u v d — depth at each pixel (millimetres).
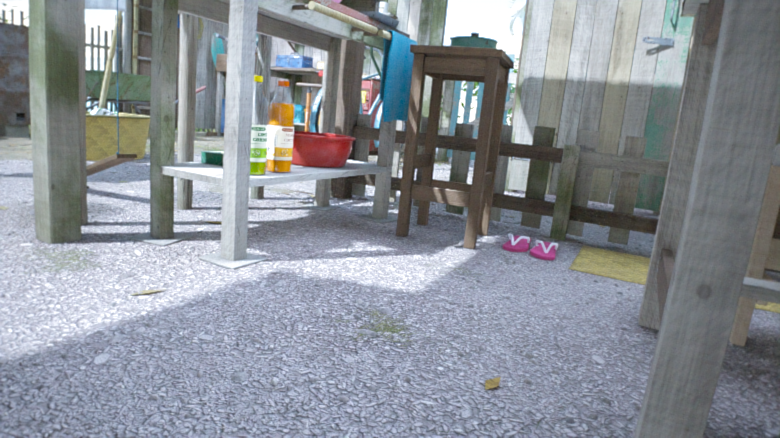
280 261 1416
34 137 1331
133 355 822
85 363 780
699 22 1037
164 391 730
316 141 1749
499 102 1904
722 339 541
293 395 757
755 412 817
